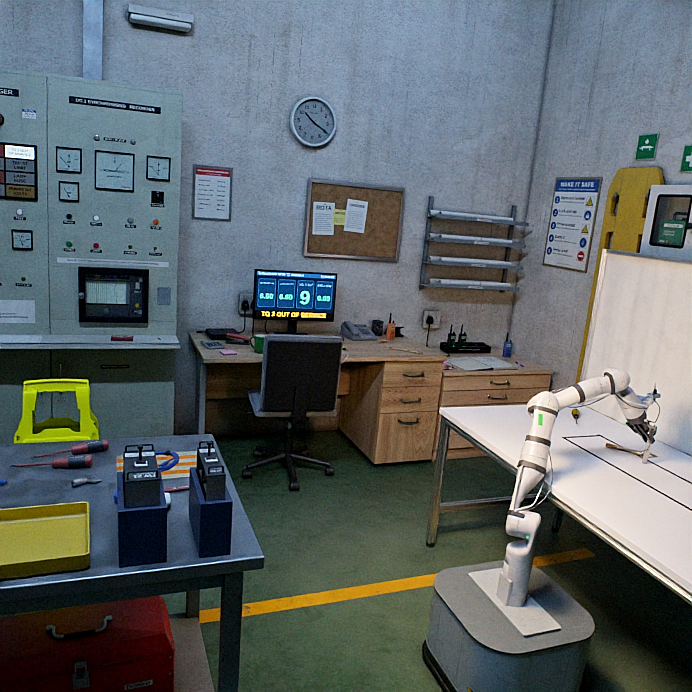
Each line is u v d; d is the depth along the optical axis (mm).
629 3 3609
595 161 3896
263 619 2303
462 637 1920
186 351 3875
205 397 3673
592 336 2978
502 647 1822
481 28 4077
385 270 4249
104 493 1429
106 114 2992
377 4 3786
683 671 2195
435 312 4429
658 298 2611
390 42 3875
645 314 2680
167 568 1162
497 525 3197
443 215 4123
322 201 3949
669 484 2136
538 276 4433
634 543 1699
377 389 3733
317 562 2716
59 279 3094
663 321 2586
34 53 3185
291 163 3832
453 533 3076
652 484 2124
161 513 1152
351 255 4107
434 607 2102
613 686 2097
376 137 3994
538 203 4428
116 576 1126
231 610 1274
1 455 1574
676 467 2305
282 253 3951
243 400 4095
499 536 3084
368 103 3919
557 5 4207
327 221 3993
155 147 3111
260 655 2112
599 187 3858
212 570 1196
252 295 3902
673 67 3329
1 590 1053
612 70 3748
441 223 4321
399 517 3195
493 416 2740
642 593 2677
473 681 1875
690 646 2338
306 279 3870
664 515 1889
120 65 3350
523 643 1847
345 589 2536
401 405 3748
